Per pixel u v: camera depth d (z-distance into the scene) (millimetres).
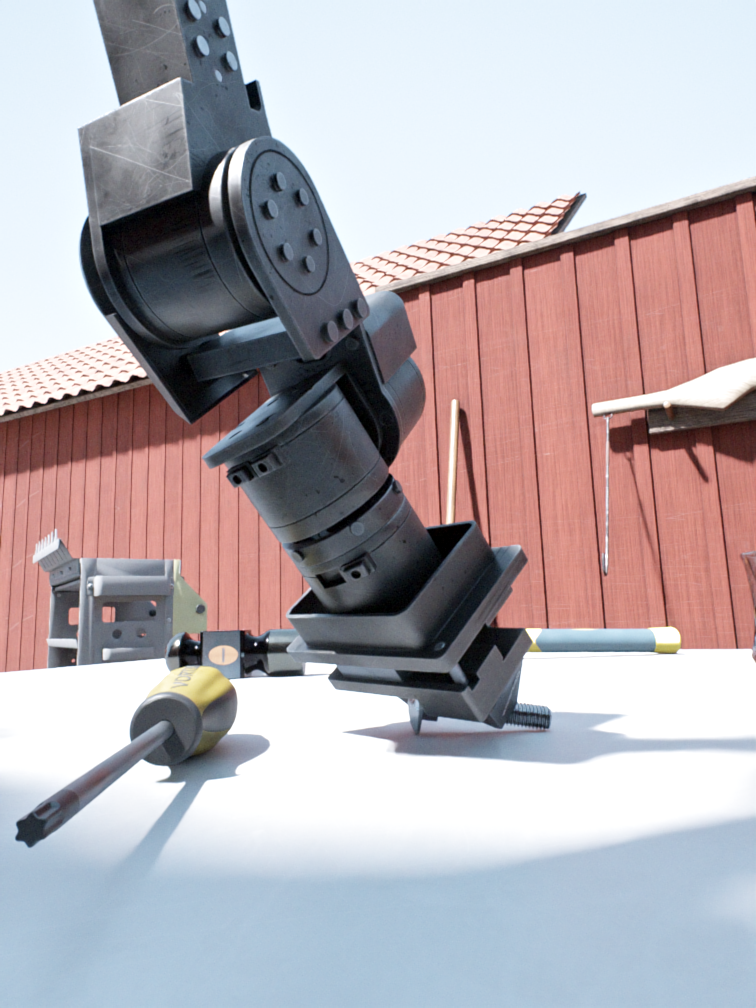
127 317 251
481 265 2250
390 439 316
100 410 6398
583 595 1982
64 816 136
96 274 256
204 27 236
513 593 2081
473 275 2277
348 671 315
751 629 1771
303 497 270
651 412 1928
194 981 108
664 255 1997
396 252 7085
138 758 195
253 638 710
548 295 2150
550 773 240
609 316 2050
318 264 256
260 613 5225
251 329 285
